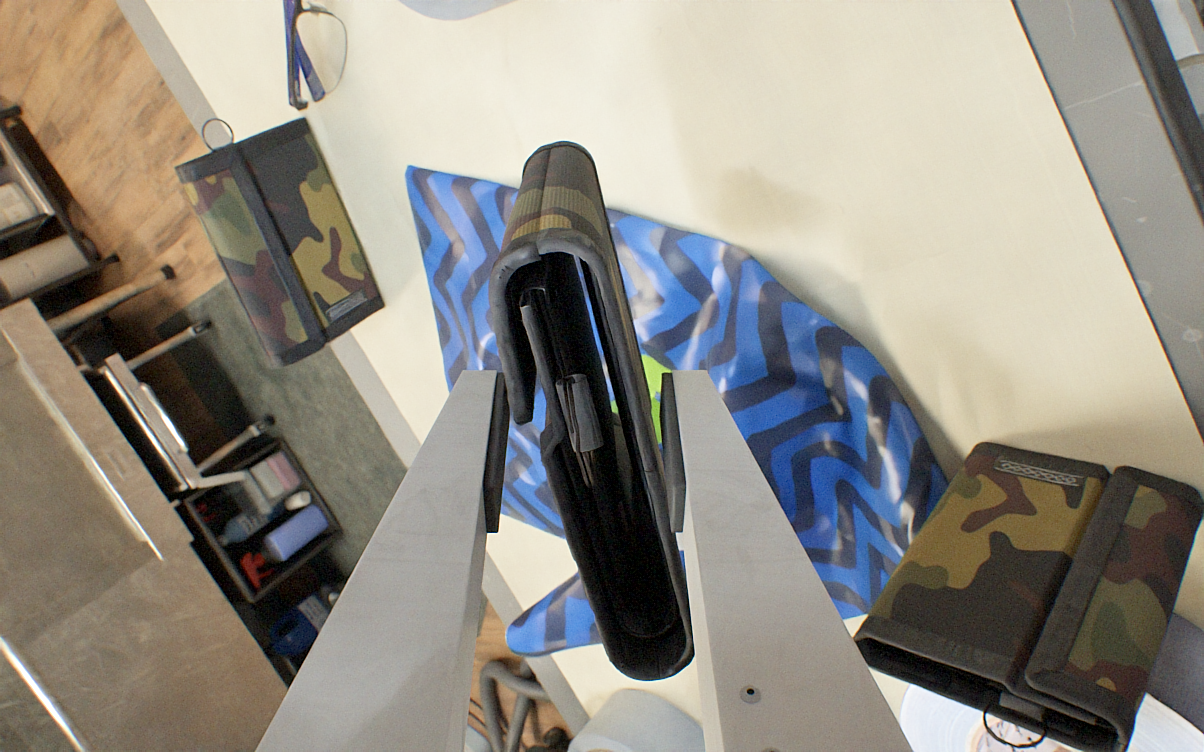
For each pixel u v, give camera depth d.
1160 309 0.359
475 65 0.495
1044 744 0.485
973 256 0.390
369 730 0.119
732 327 0.451
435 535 0.147
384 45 0.529
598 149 0.477
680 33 0.419
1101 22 0.326
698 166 0.447
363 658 0.128
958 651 0.329
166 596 2.534
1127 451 0.392
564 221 0.176
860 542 0.493
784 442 0.459
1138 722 0.390
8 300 2.769
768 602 0.136
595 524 0.202
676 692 0.665
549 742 2.661
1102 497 0.379
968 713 0.442
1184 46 0.998
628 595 0.212
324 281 0.603
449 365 0.624
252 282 0.566
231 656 2.609
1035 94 0.348
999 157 0.366
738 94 0.417
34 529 2.395
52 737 2.864
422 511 0.152
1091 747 0.311
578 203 0.193
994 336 0.402
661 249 0.470
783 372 0.449
